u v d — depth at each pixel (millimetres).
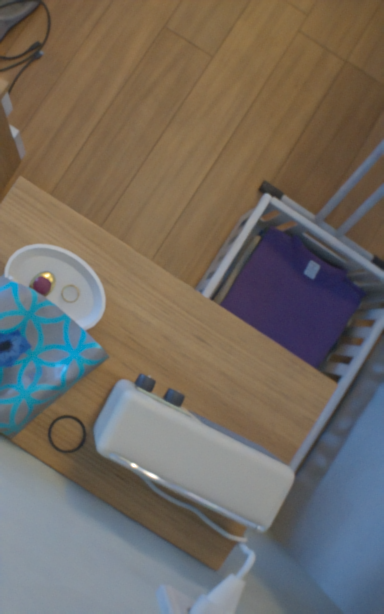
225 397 744
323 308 1327
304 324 1326
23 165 1485
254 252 1329
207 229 1477
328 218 1478
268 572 912
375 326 1272
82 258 752
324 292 1332
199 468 622
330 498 1200
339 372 1309
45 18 1502
